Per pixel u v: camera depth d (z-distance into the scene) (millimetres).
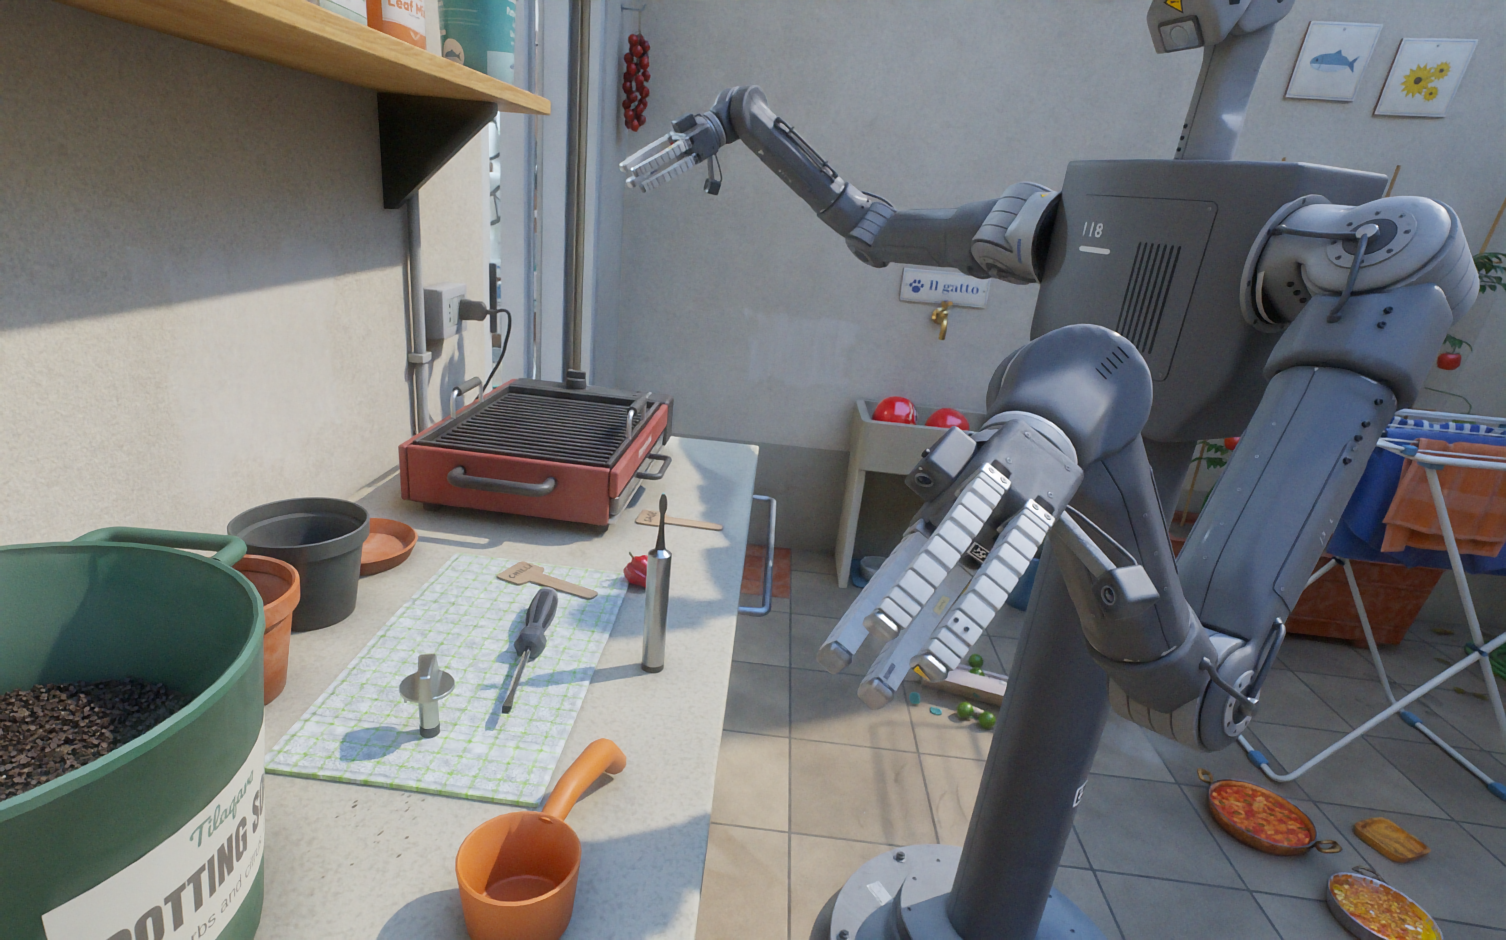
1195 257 863
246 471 877
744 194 2683
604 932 490
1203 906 1644
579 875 529
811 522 3100
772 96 2567
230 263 814
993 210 1143
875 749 2027
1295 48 2415
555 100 2256
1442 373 2723
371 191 1072
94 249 654
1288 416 719
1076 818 1853
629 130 2637
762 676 2291
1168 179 877
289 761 596
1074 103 2509
